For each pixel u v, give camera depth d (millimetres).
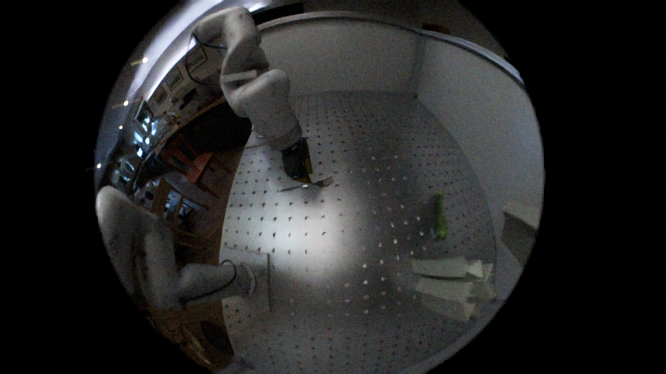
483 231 206
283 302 242
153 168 1744
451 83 350
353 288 253
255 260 303
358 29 413
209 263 946
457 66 235
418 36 331
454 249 232
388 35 408
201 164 1169
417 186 383
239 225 382
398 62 573
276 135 214
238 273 240
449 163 409
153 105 903
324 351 126
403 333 119
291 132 224
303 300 245
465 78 229
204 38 85
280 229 367
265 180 470
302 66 660
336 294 249
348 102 716
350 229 346
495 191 203
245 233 366
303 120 649
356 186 416
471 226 245
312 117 655
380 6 488
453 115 439
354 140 531
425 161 432
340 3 559
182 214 1328
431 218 315
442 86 434
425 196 358
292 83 765
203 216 1289
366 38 464
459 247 227
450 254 229
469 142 367
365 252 305
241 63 194
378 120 593
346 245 323
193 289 89
